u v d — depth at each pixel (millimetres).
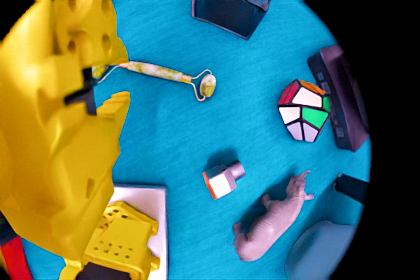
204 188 215
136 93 210
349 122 145
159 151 215
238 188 212
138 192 206
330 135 191
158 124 212
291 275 170
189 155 213
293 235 212
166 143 213
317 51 176
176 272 233
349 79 132
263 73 193
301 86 138
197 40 196
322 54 140
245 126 203
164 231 209
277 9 175
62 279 84
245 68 195
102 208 55
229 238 220
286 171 204
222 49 195
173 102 208
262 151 205
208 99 204
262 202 207
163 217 207
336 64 136
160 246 212
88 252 109
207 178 166
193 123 208
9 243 217
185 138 211
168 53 201
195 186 216
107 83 211
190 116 208
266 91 196
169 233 226
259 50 190
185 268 231
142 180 221
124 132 216
